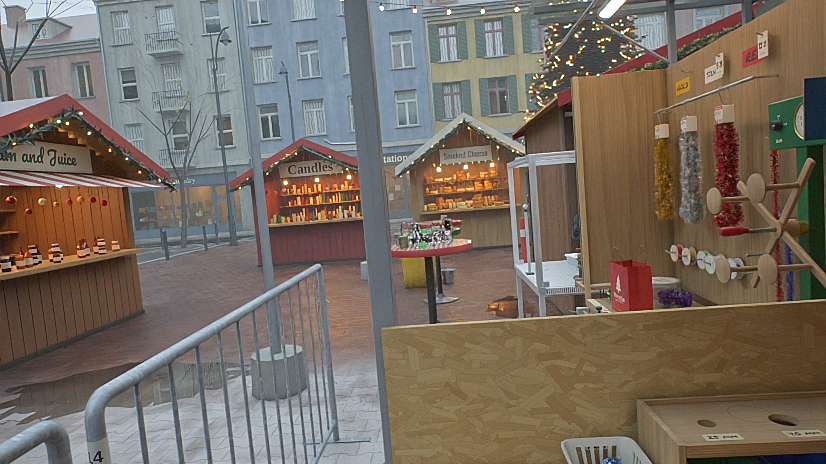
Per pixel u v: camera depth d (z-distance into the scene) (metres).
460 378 1.055
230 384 4.145
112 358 5.204
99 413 1.048
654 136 2.424
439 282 6.633
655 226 2.456
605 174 2.454
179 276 11.441
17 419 3.777
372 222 1.061
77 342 6.020
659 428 0.904
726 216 1.783
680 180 2.331
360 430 3.130
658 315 1.015
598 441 1.017
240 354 1.783
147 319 7.008
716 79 1.963
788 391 1.008
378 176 1.052
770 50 1.634
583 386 1.038
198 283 10.084
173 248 19.632
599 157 2.450
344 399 3.637
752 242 1.813
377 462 2.739
